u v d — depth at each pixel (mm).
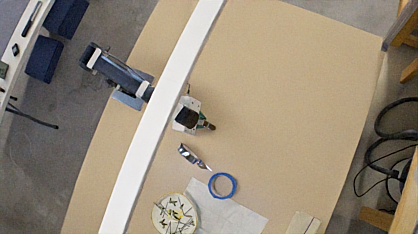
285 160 1222
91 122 2156
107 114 1279
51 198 1986
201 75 1320
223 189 1193
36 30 1584
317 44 1350
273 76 1315
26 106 2194
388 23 2336
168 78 440
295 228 1144
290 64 1328
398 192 1732
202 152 1234
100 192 1185
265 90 1299
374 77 1307
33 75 2169
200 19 464
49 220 1935
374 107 2161
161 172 1212
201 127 1222
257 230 1146
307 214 1161
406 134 1314
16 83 2254
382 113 2108
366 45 1347
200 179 1204
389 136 1595
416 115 2139
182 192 1190
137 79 923
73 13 2273
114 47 2318
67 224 1138
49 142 2111
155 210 1131
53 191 2002
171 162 1223
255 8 1402
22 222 1914
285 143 1240
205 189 1193
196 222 1103
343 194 2005
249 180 1202
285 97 1290
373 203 1981
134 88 916
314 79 1309
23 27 1574
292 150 1232
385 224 1435
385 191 2001
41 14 1592
